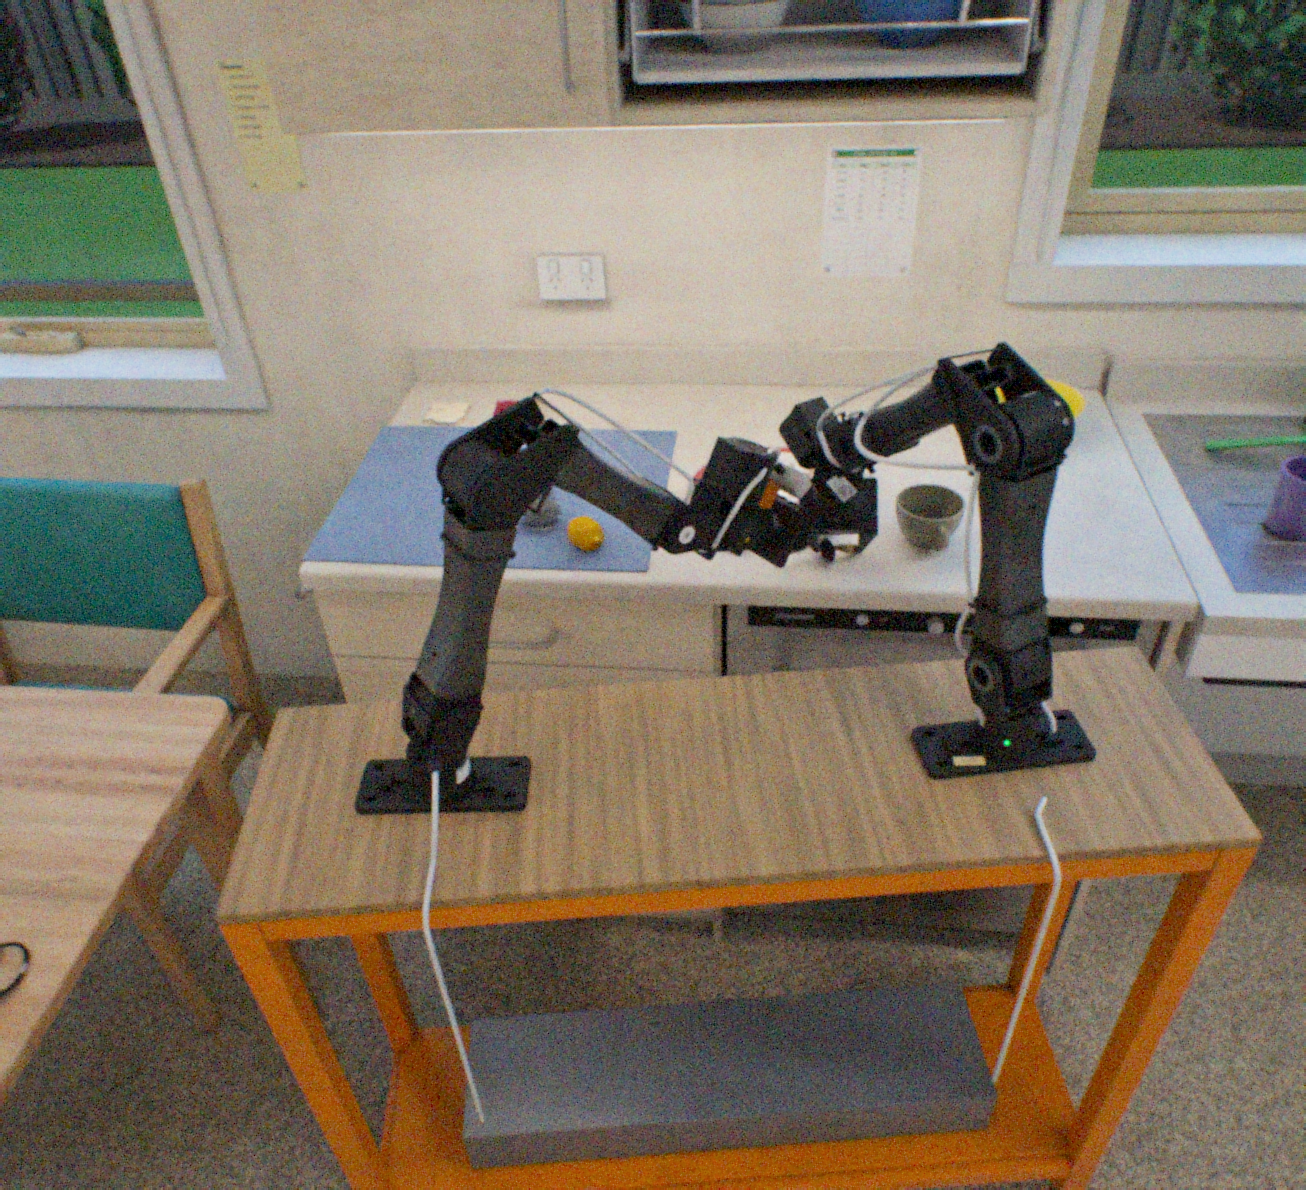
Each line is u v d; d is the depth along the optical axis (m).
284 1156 1.749
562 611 1.528
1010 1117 1.594
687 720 1.248
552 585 1.473
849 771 1.173
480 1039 1.627
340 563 1.525
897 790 1.148
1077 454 1.661
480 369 1.947
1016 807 1.121
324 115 1.391
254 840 1.137
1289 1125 1.709
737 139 1.662
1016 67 1.289
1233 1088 1.760
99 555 1.846
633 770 1.190
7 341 2.161
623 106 1.384
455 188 1.764
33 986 1.161
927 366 1.014
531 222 1.785
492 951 2.036
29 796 1.385
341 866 1.104
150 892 1.700
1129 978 1.926
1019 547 1.045
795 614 1.495
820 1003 1.647
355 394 2.038
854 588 1.421
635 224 1.766
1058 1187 1.606
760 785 1.163
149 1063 1.890
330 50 1.340
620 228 1.773
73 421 2.159
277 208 1.823
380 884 1.083
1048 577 1.418
